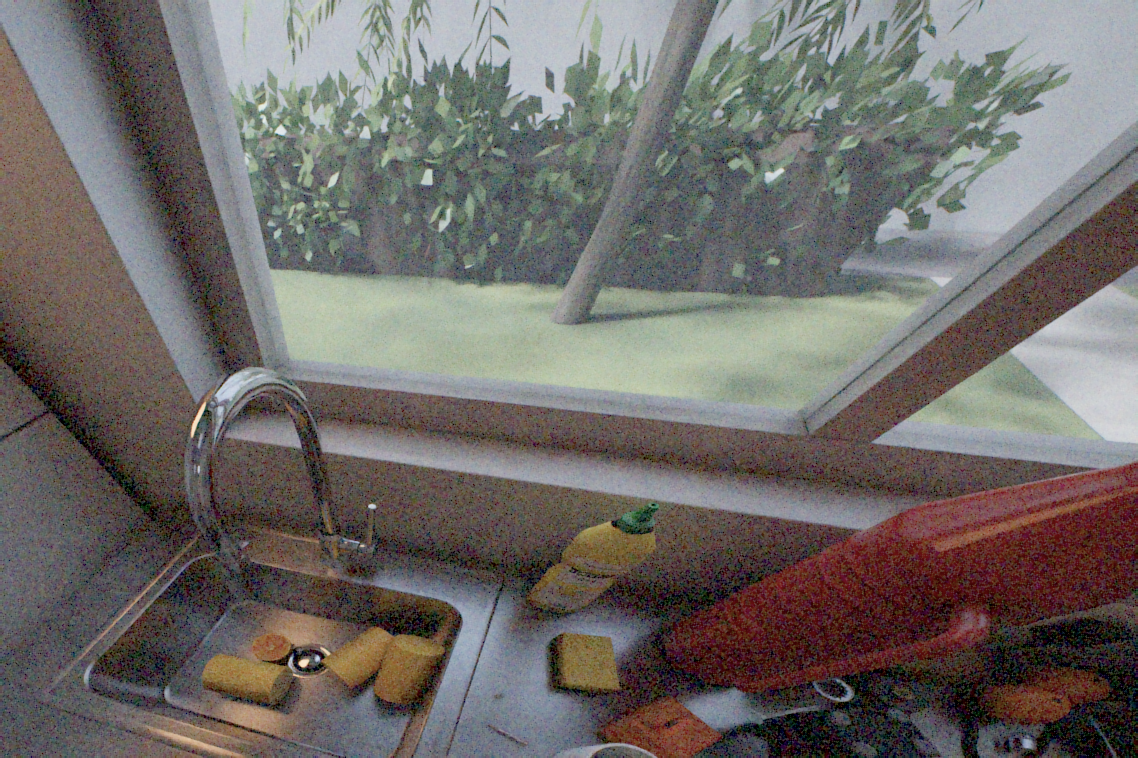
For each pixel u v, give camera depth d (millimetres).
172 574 609
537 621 541
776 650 376
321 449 401
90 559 640
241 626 743
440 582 583
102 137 293
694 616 470
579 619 540
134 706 486
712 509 405
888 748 347
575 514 465
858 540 305
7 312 421
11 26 233
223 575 689
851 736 354
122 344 418
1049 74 2211
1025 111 2359
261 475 564
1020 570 235
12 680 512
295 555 624
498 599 564
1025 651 469
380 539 635
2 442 472
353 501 561
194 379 454
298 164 3411
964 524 250
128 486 704
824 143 2630
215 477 268
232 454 538
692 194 2904
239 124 3171
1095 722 424
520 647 518
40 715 483
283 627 739
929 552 260
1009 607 248
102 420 548
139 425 536
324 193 3374
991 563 241
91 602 584
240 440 507
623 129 2703
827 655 351
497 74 2665
